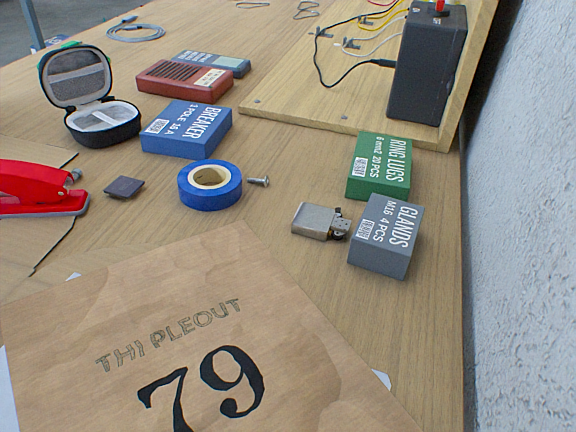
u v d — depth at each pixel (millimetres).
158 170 455
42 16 3589
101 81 518
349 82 635
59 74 476
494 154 388
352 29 842
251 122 548
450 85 486
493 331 280
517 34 404
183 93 579
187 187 403
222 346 290
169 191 428
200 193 397
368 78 651
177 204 413
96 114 502
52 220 381
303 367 282
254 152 492
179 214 401
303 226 381
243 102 565
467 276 383
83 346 284
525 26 380
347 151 505
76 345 284
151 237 376
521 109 334
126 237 374
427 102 521
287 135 527
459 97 467
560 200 224
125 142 495
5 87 593
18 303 308
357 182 419
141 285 327
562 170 230
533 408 199
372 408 264
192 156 470
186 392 263
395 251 335
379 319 320
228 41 785
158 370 274
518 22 411
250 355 285
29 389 259
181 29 826
